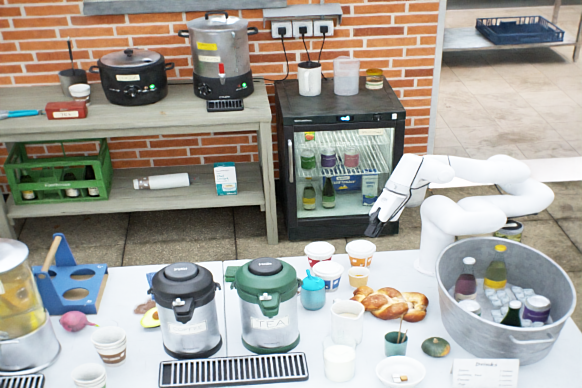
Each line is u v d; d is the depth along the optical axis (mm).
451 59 6397
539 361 2144
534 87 5799
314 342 2234
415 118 4146
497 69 6162
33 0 3587
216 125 3488
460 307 2077
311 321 2320
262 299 2007
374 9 3750
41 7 3609
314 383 2083
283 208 4137
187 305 1996
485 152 4827
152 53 3553
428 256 2489
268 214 3799
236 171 4072
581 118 5269
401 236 3972
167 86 3629
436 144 4944
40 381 2081
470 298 2286
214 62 3484
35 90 3788
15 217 3717
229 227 4083
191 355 2157
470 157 4769
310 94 3681
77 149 4088
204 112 3501
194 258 3826
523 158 4743
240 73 3552
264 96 3661
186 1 3660
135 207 3749
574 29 7070
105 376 2021
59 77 3646
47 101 3656
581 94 5657
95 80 3858
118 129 3459
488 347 2097
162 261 3808
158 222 4142
